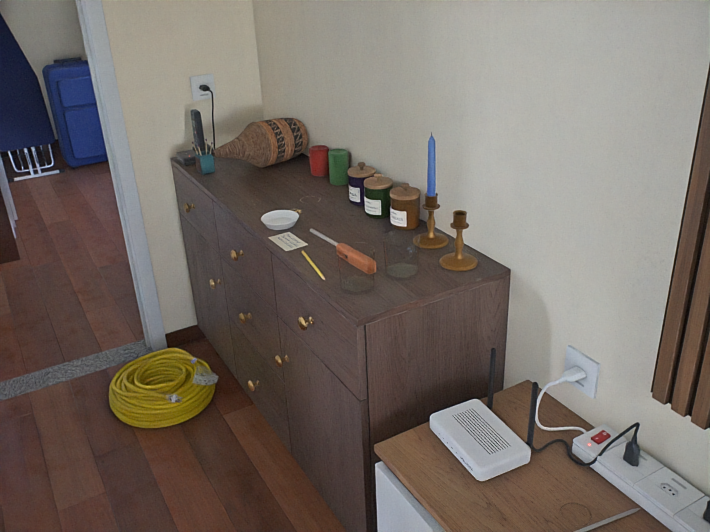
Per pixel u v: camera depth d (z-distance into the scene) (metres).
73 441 2.310
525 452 1.339
